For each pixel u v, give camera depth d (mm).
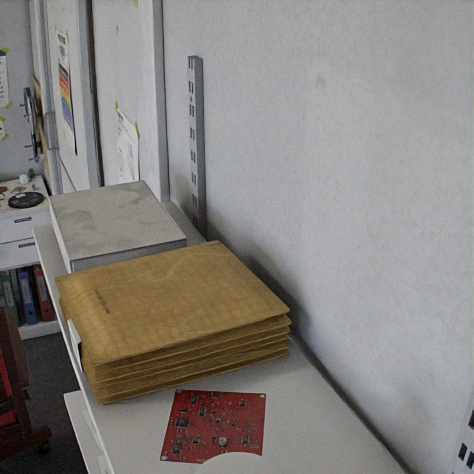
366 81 469
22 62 2989
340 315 580
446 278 425
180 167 957
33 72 3035
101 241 756
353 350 569
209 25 741
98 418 557
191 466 507
